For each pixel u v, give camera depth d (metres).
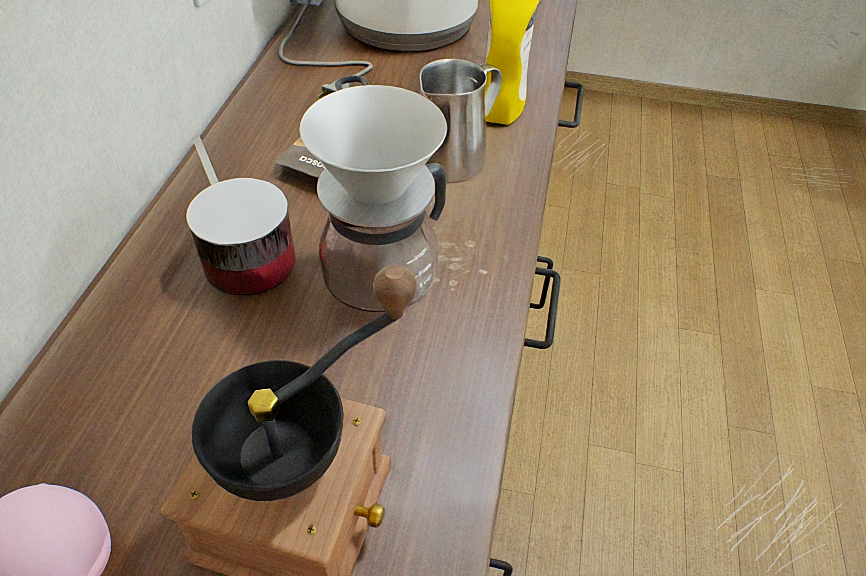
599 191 2.083
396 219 0.574
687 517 1.403
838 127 2.340
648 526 1.388
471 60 0.962
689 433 1.533
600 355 1.671
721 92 2.361
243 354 0.616
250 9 0.935
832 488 1.454
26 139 0.572
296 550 0.420
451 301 0.665
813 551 1.363
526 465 1.471
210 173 0.674
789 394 1.610
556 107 0.890
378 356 0.619
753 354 1.685
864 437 1.538
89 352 0.614
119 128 0.694
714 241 1.949
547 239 1.937
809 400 1.600
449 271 0.691
